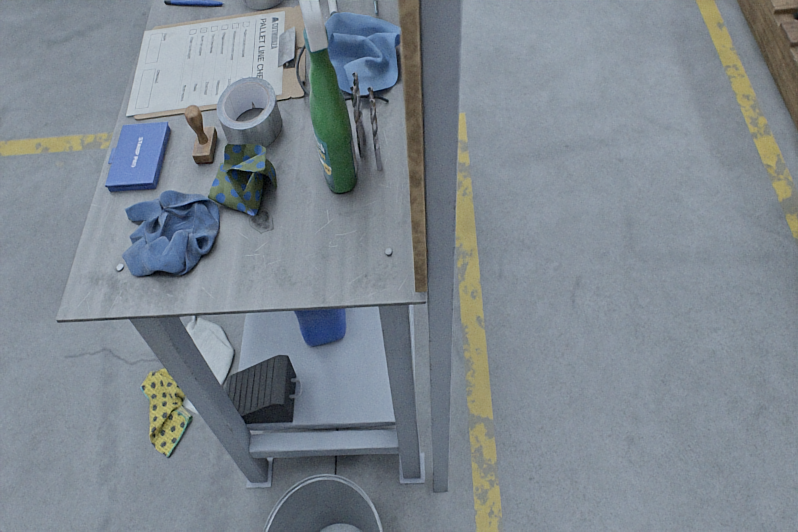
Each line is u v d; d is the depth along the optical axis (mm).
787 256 1785
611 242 1866
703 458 1524
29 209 2166
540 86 2230
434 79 576
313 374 1489
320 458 1616
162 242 888
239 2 1213
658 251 1834
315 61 801
